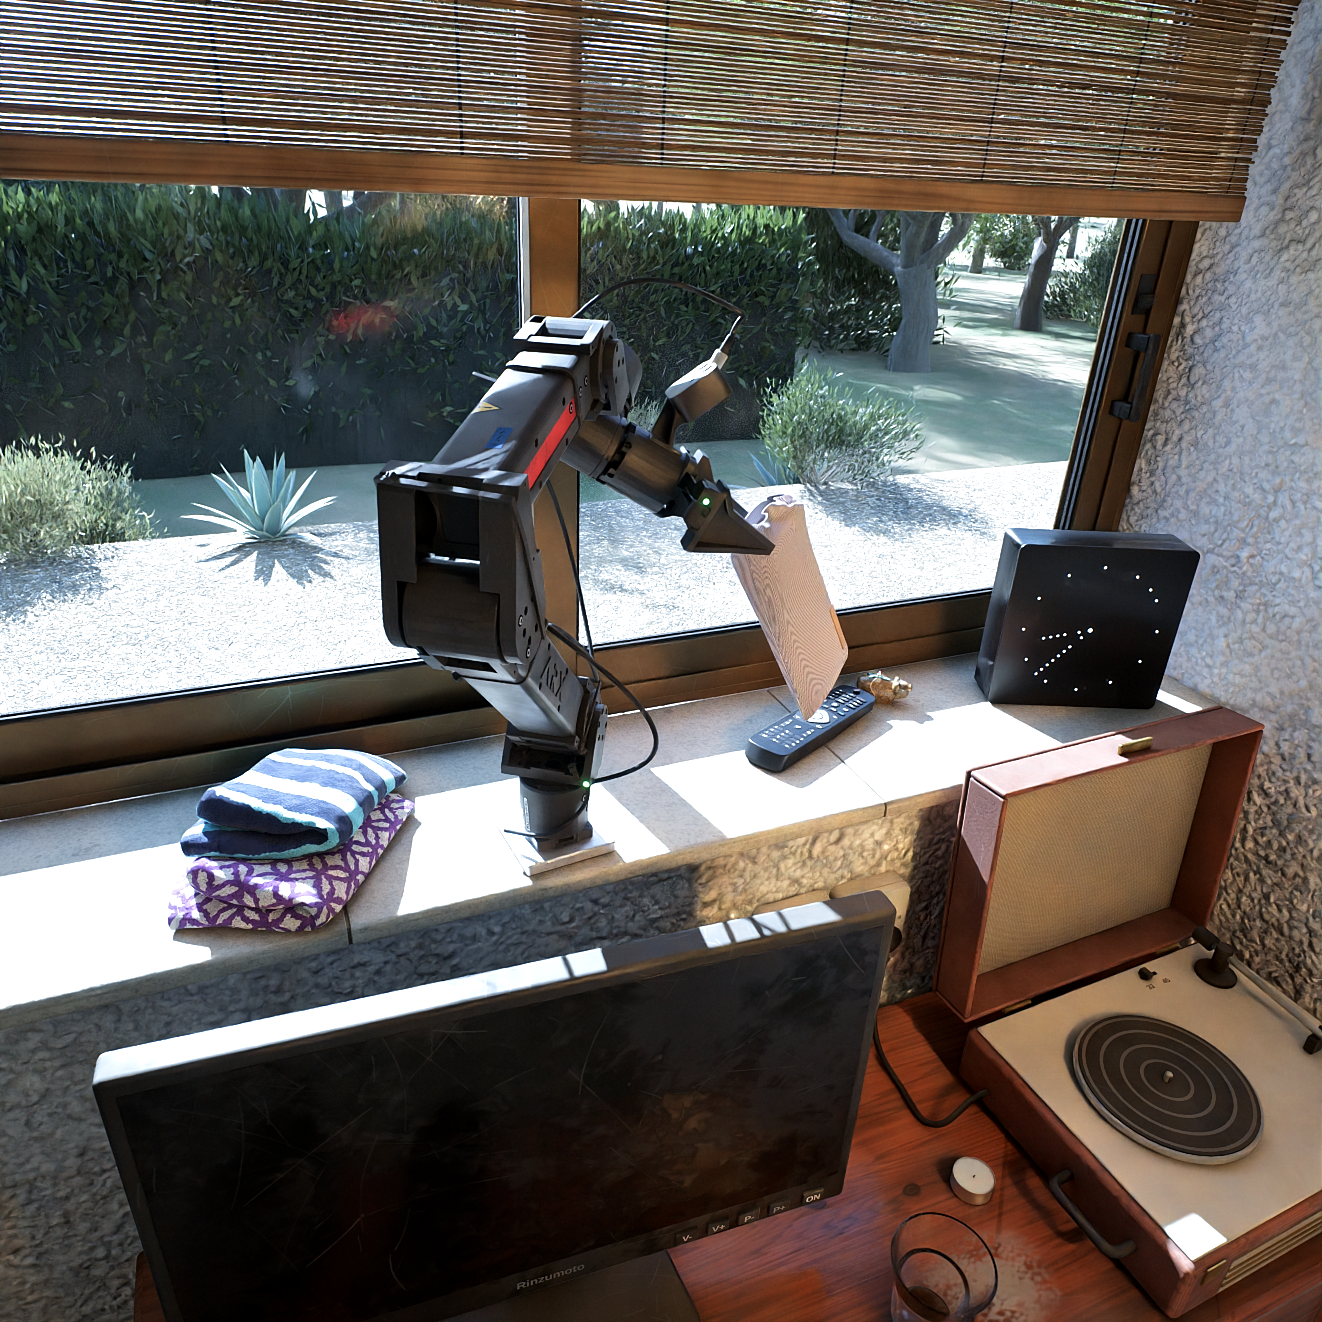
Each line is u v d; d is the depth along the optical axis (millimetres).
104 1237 839
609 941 926
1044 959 1089
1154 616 1098
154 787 915
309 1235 647
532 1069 647
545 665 695
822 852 993
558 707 749
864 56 815
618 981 638
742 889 969
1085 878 1083
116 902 785
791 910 693
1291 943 1138
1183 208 1008
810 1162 803
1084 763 953
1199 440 1156
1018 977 1061
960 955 994
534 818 842
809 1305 821
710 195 810
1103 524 1267
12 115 618
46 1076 748
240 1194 610
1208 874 1124
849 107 829
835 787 978
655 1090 698
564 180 760
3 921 760
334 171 697
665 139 782
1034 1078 944
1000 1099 971
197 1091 564
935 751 1047
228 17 640
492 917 856
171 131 654
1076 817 1035
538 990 619
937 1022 1105
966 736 1079
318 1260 660
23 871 813
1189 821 1130
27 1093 747
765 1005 696
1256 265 1064
